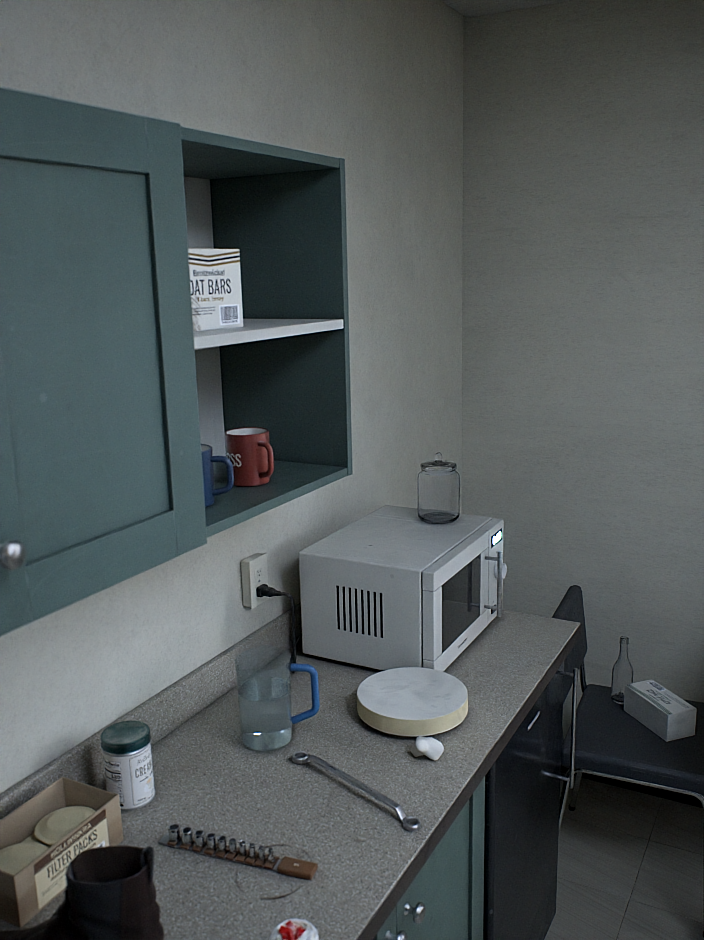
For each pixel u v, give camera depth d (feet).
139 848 3.695
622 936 7.909
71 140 3.331
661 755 7.927
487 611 7.257
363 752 5.514
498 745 5.629
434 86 8.708
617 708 8.786
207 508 4.749
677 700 8.346
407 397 8.789
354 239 7.548
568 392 9.492
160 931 3.660
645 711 8.406
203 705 6.099
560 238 9.188
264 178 5.502
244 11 5.930
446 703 5.833
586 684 9.268
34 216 3.242
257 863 4.463
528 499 9.973
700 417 8.894
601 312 9.146
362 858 4.519
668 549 9.330
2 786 4.682
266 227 5.570
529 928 7.173
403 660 6.424
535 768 6.889
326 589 6.623
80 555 3.562
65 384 3.445
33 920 4.138
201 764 5.423
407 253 8.498
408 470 8.966
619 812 9.700
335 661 6.808
